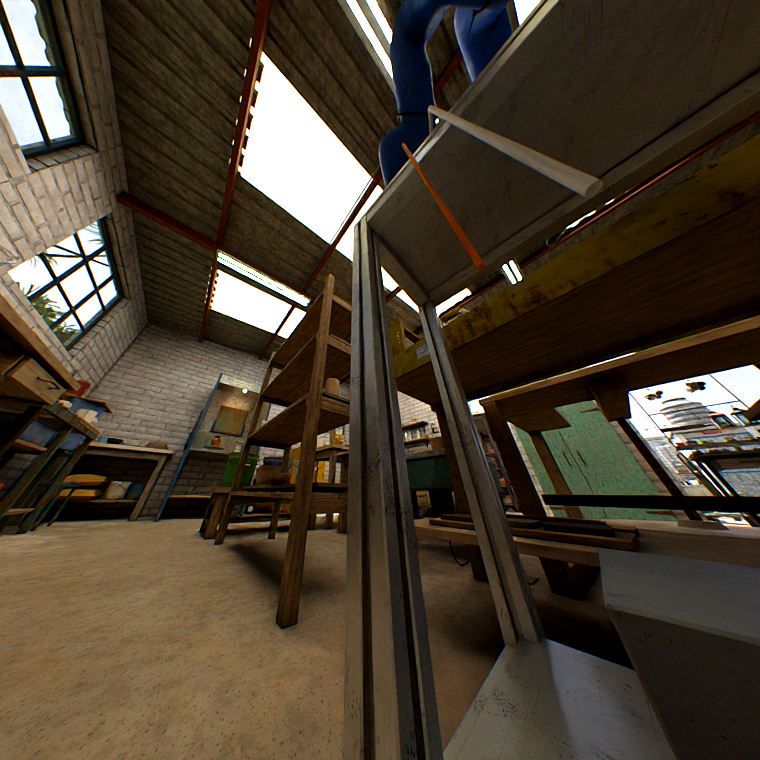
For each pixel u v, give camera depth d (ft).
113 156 5.485
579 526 1.339
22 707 1.005
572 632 1.648
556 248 8.854
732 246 1.444
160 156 5.888
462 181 1.254
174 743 0.874
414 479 4.340
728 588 0.390
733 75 0.927
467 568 3.067
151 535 4.902
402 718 0.318
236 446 9.988
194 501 9.635
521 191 1.291
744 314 1.847
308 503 2.147
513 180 1.247
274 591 2.237
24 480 4.213
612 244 1.322
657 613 0.299
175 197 6.729
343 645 1.458
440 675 1.230
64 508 7.417
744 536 2.065
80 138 4.827
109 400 9.277
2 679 1.150
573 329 2.179
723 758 0.237
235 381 10.892
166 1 4.036
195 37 4.367
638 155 1.122
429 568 3.036
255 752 0.849
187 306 10.824
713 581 0.423
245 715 0.989
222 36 4.370
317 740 0.894
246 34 4.380
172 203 6.933
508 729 0.471
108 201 5.913
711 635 0.265
